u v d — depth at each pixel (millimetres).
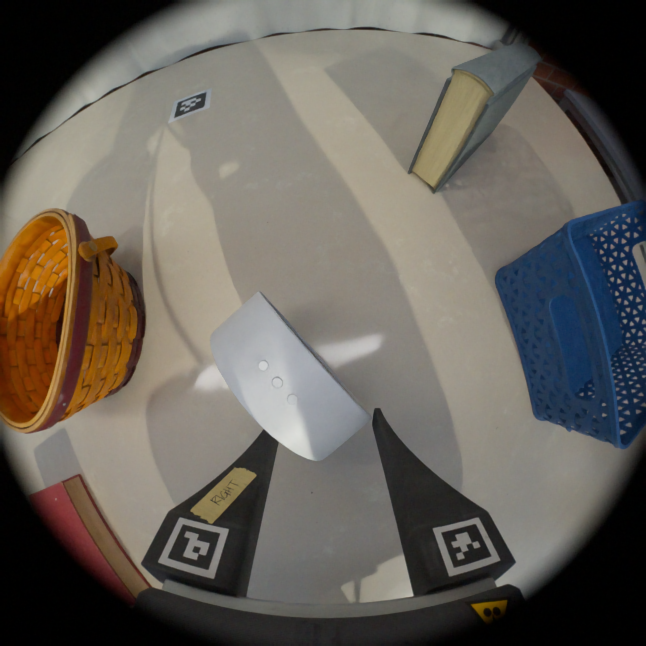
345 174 253
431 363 220
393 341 224
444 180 224
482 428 209
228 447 208
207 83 297
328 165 255
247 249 239
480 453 204
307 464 206
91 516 173
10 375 131
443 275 234
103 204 256
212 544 50
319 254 237
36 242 148
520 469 198
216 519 60
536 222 247
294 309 229
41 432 201
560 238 131
